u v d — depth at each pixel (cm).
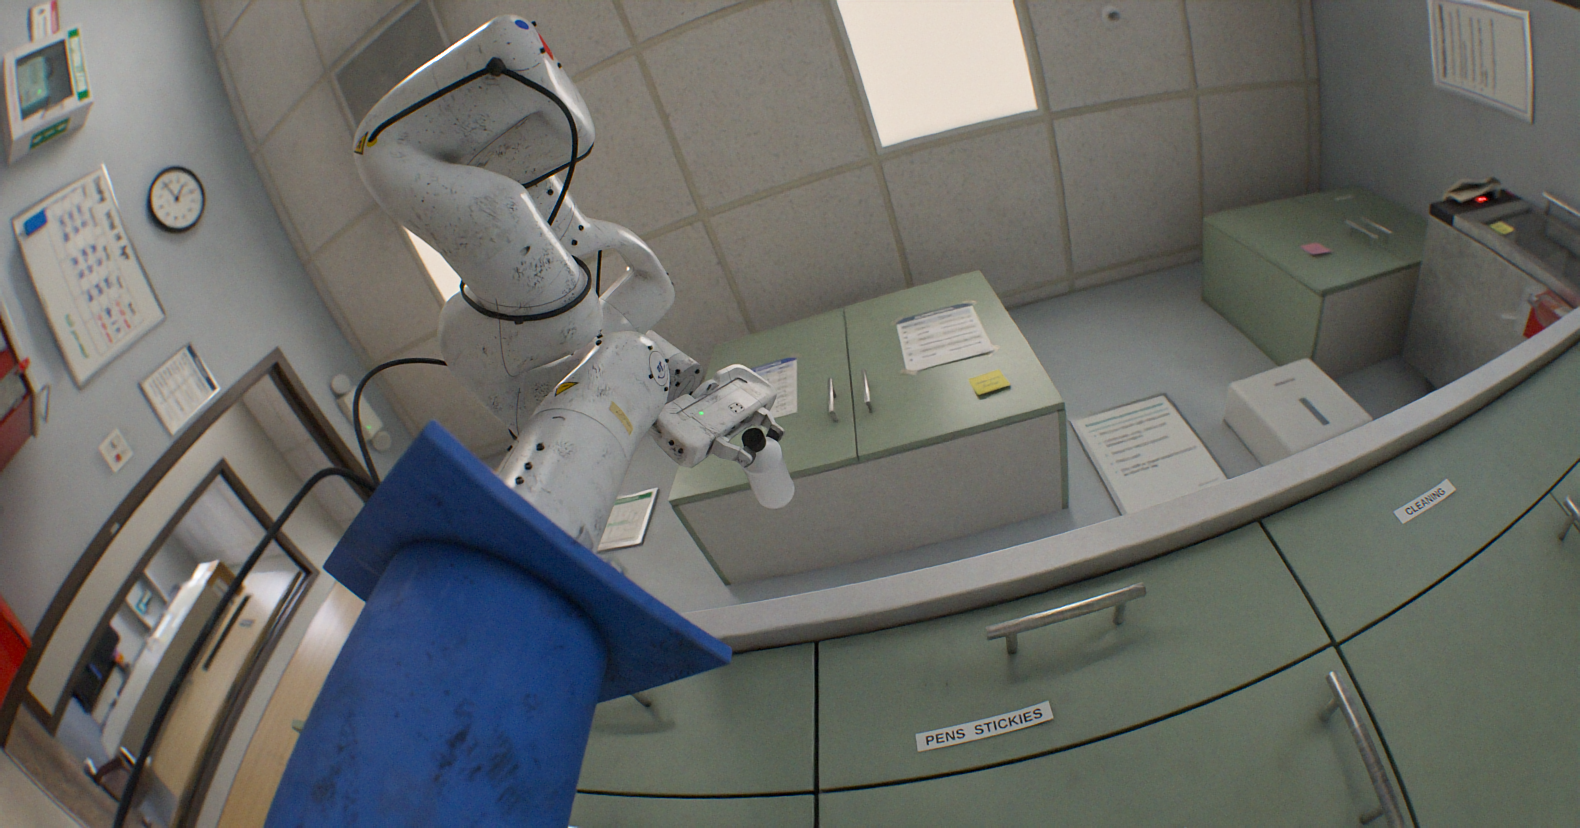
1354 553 34.3
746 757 41.8
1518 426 29.7
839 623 48.9
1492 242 56.5
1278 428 99.3
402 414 230.1
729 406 69.6
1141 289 184.4
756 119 163.5
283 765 93.4
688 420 64.2
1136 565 44.4
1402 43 87.2
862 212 181.4
